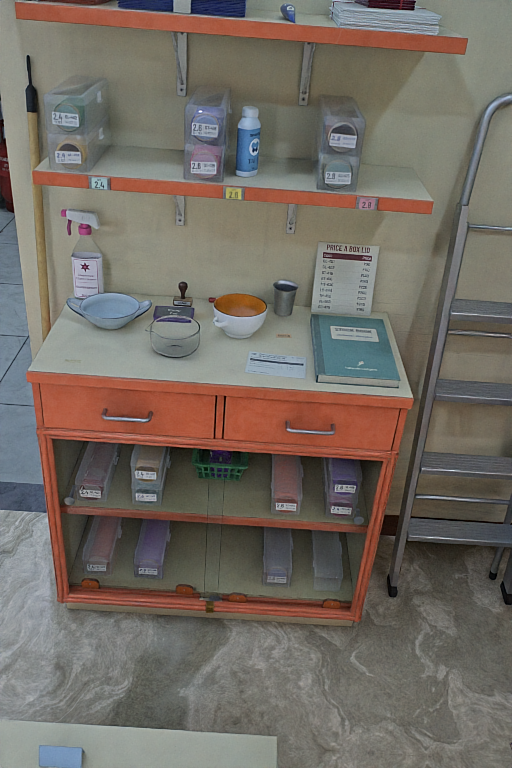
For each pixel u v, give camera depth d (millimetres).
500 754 1839
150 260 1953
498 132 1749
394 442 1720
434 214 1865
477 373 2129
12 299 3860
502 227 1854
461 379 2142
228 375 1664
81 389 1648
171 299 1990
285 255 1936
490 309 1881
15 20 1636
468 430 2245
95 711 1862
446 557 2430
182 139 1774
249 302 1870
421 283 1973
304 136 1764
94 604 2122
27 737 1017
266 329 1876
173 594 2071
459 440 2267
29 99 1704
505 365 2112
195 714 1874
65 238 1923
